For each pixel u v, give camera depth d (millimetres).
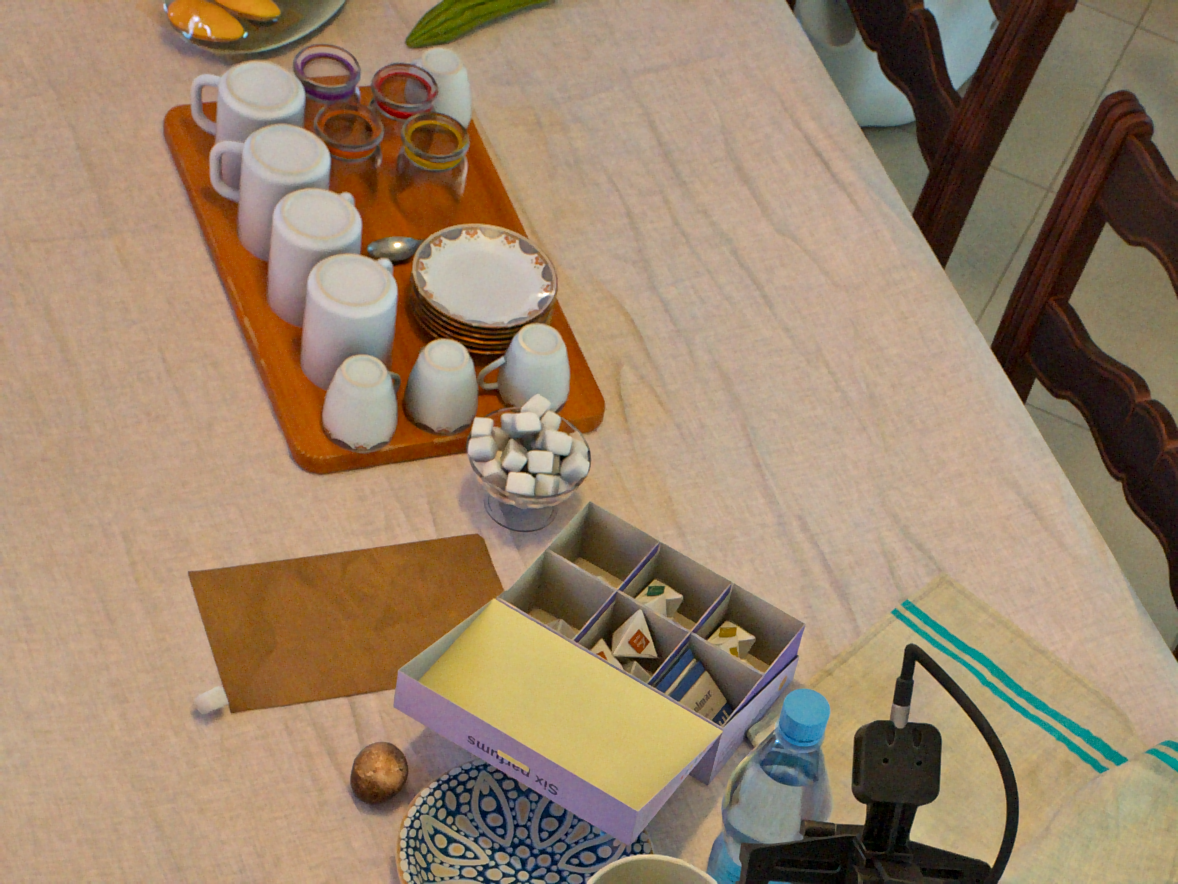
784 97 2855
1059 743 2447
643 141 2810
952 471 2612
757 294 2715
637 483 2552
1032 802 2416
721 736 2324
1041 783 2429
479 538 2481
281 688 2351
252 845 2259
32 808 2221
